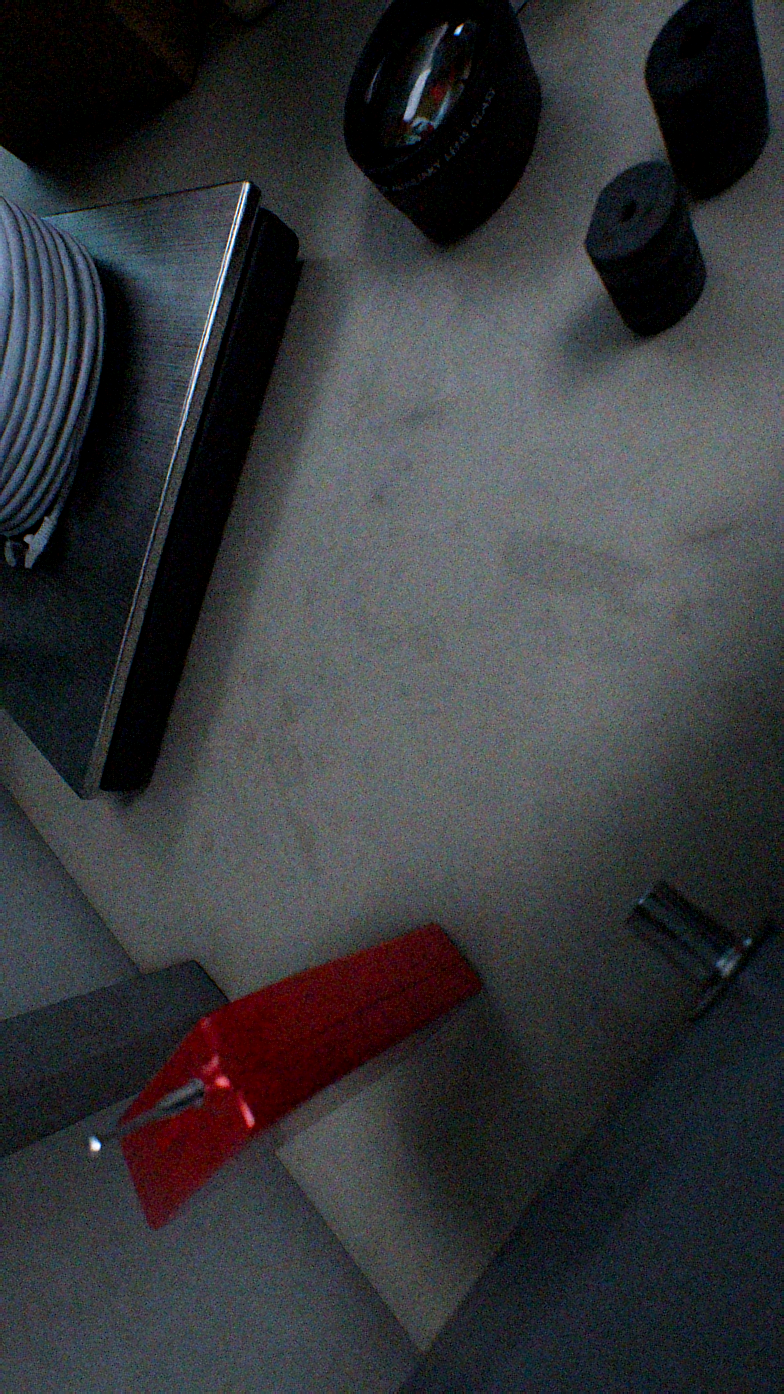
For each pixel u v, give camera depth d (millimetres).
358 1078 184
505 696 225
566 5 222
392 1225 245
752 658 176
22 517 342
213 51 361
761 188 180
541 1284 71
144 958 363
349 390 280
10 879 425
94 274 318
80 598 336
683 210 164
